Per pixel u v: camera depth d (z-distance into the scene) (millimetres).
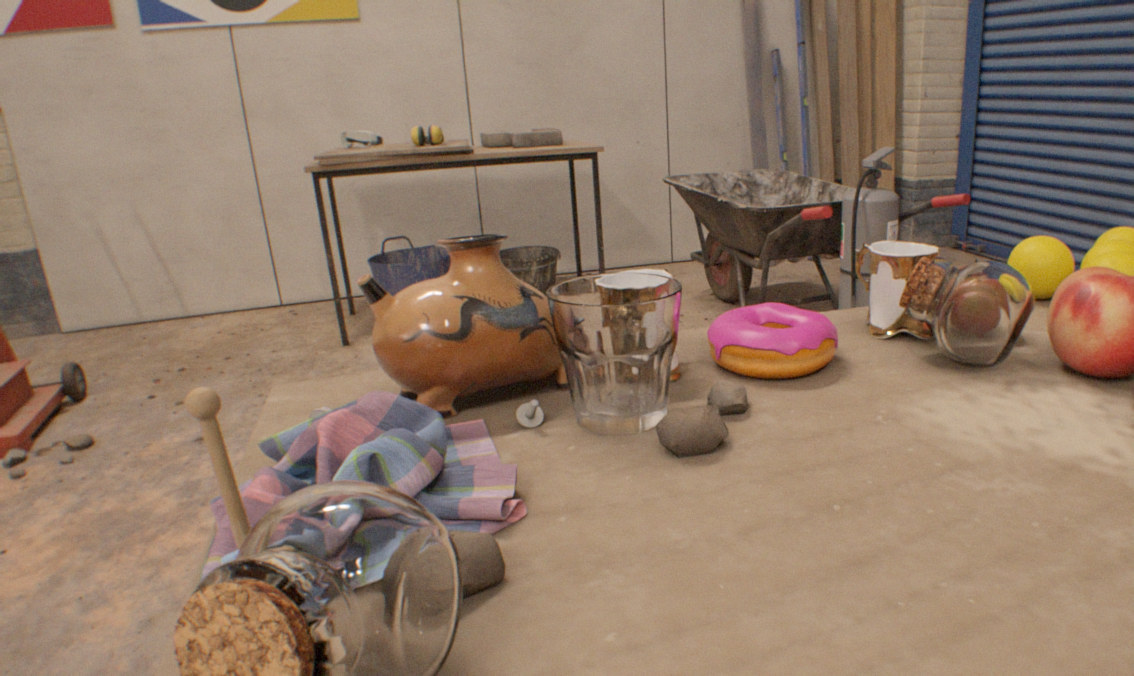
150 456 2182
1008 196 4271
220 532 342
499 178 3985
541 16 3783
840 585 336
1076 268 3871
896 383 563
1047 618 309
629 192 4255
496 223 4058
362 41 3537
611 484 429
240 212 3597
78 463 2141
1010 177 4226
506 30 3748
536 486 428
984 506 395
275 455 435
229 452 2203
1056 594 324
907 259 632
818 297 3216
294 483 386
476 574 330
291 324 3496
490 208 4021
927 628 307
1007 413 507
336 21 3468
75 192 3304
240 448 2228
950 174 4636
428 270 3312
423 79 3692
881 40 4310
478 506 380
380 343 497
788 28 4247
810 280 4026
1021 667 283
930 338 662
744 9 4041
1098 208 3699
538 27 3796
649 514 397
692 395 551
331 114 3598
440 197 3912
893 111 4458
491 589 338
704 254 3539
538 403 493
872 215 2617
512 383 539
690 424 449
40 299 3414
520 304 519
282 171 3605
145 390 2715
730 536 376
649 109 4136
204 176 3487
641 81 4069
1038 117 3956
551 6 3782
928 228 4712
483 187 3972
